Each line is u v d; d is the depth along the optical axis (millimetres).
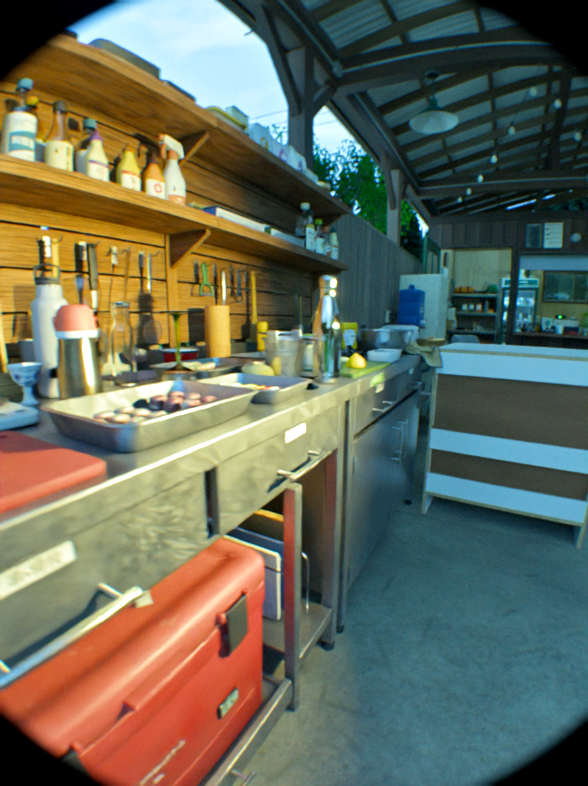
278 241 1410
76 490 332
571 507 1589
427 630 1190
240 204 1507
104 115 936
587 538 1669
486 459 1780
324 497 1121
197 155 1248
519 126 3717
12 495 291
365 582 1443
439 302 3911
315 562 1179
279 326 1873
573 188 3870
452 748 787
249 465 621
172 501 474
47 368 714
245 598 672
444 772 724
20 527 281
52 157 709
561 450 1581
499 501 1758
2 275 784
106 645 515
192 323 1345
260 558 759
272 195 1700
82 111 879
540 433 1634
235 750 690
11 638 298
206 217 1062
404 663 1063
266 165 1352
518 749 748
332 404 835
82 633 321
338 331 898
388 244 3568
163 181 976
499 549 1632
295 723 880
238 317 1576
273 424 617
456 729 840
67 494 323
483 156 4330
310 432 818
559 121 3387
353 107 2615
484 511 1983
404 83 2949
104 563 389
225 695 683
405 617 1254
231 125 1102
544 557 1551
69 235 913
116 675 463
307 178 1554
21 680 430
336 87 2360
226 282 1486
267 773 746
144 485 394
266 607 1040
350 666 1060
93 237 974
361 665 1062
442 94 3159
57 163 714
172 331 1259
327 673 1036
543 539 1690
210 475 557
